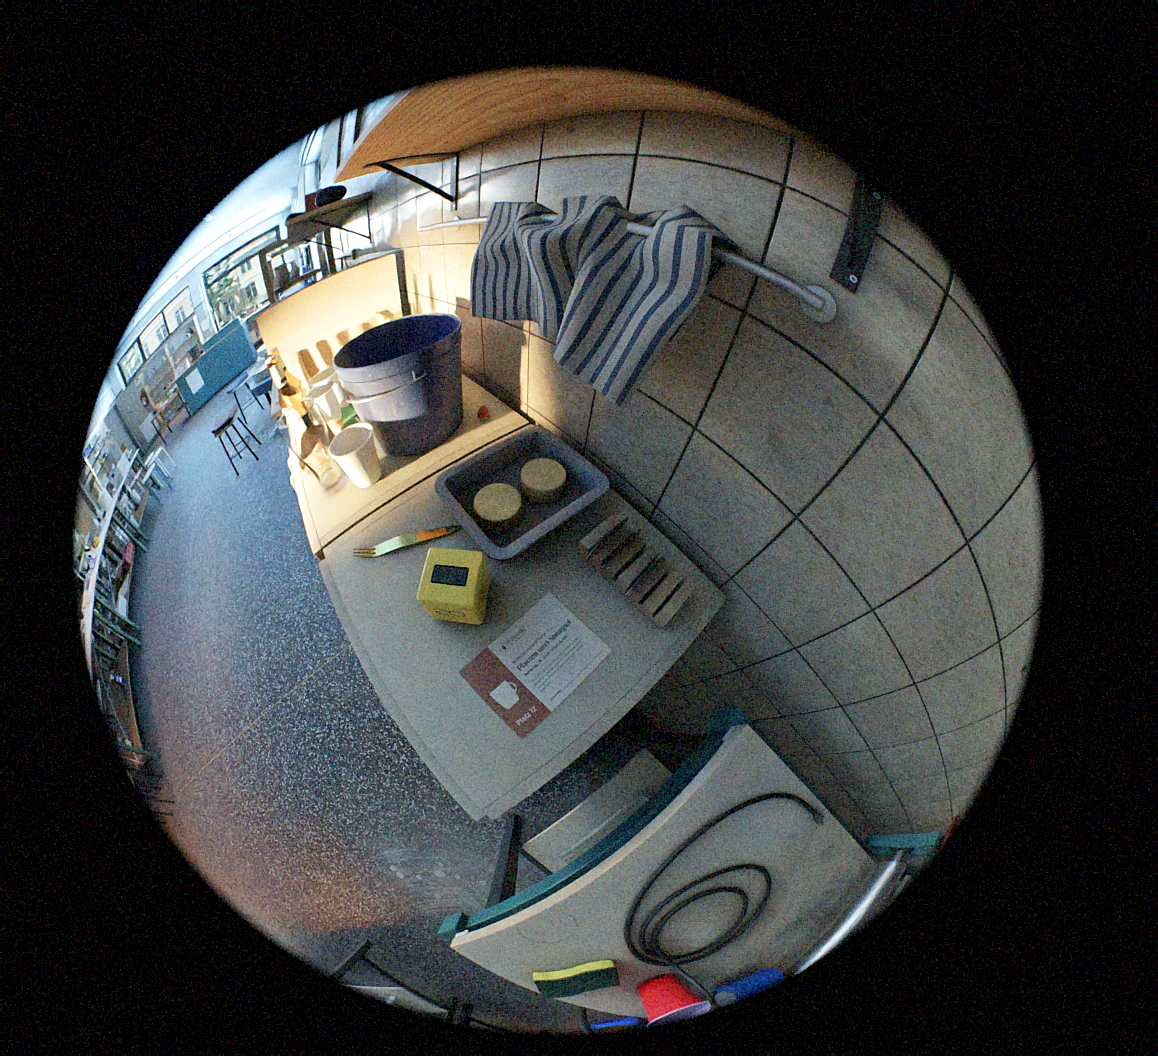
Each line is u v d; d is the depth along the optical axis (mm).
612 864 227
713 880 198
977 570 79
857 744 282
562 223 169
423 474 474
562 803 922
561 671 345
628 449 425
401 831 770
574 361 274
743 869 201
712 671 564
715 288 190
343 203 311
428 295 548
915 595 162
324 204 276
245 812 525
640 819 303
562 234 163
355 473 411
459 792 271
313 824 665
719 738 360
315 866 521
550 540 430
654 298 183
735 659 483
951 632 117
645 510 474
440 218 328
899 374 101
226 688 865
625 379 256
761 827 236
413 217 362
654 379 319
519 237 189
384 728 993
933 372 69
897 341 86
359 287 485
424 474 474
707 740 380
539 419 548
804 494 249
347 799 791
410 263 503
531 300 280
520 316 308
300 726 907
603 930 163
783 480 262
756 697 481
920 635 161
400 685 318
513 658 348
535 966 114
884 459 154
